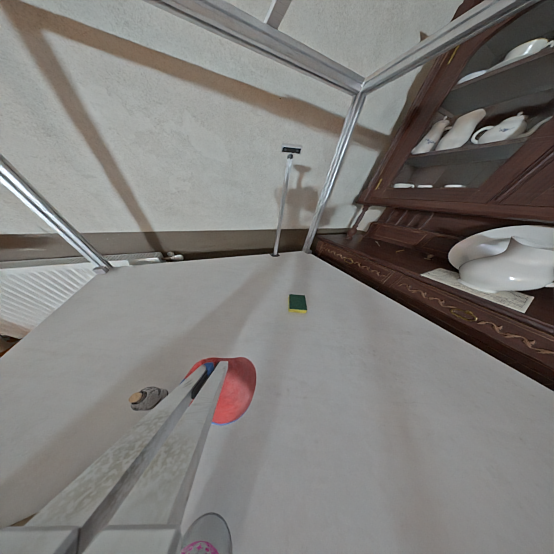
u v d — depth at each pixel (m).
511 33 0.557
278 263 0.927
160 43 0.480
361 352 0.420
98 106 0.522
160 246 0.959
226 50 0.531
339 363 0.387
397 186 0.881
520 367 0.509
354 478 0.228
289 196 1.024
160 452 0.051
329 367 0.376
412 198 0.758
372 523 0.197
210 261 0.882
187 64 0.524
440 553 0.183
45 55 0.433
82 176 0.626
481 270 0.540
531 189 0.485
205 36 0.498
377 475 0.233
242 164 0.795
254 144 0.752
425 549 0.185
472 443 0.272
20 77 0.442
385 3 0.580
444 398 0.333
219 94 0.597
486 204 0.569
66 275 0.772
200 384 0.091
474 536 0.195
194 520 0.191
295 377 0.350
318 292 0.673
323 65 0.481
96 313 0.477
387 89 0.782
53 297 0.833
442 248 0.919
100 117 0.539
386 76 0.481
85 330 0.420
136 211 0.780
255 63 0.574
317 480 0.224
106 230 0.793
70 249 0.798
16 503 0.192
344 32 0.595
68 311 0.476
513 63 0.491
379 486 0.224
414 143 0.707
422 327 0.524
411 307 0.764
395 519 0.201
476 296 0.536
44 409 0.272
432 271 0.714
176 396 0.078
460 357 0.429
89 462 0.224
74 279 0.803
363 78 0.532
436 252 0.952
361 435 0.271
